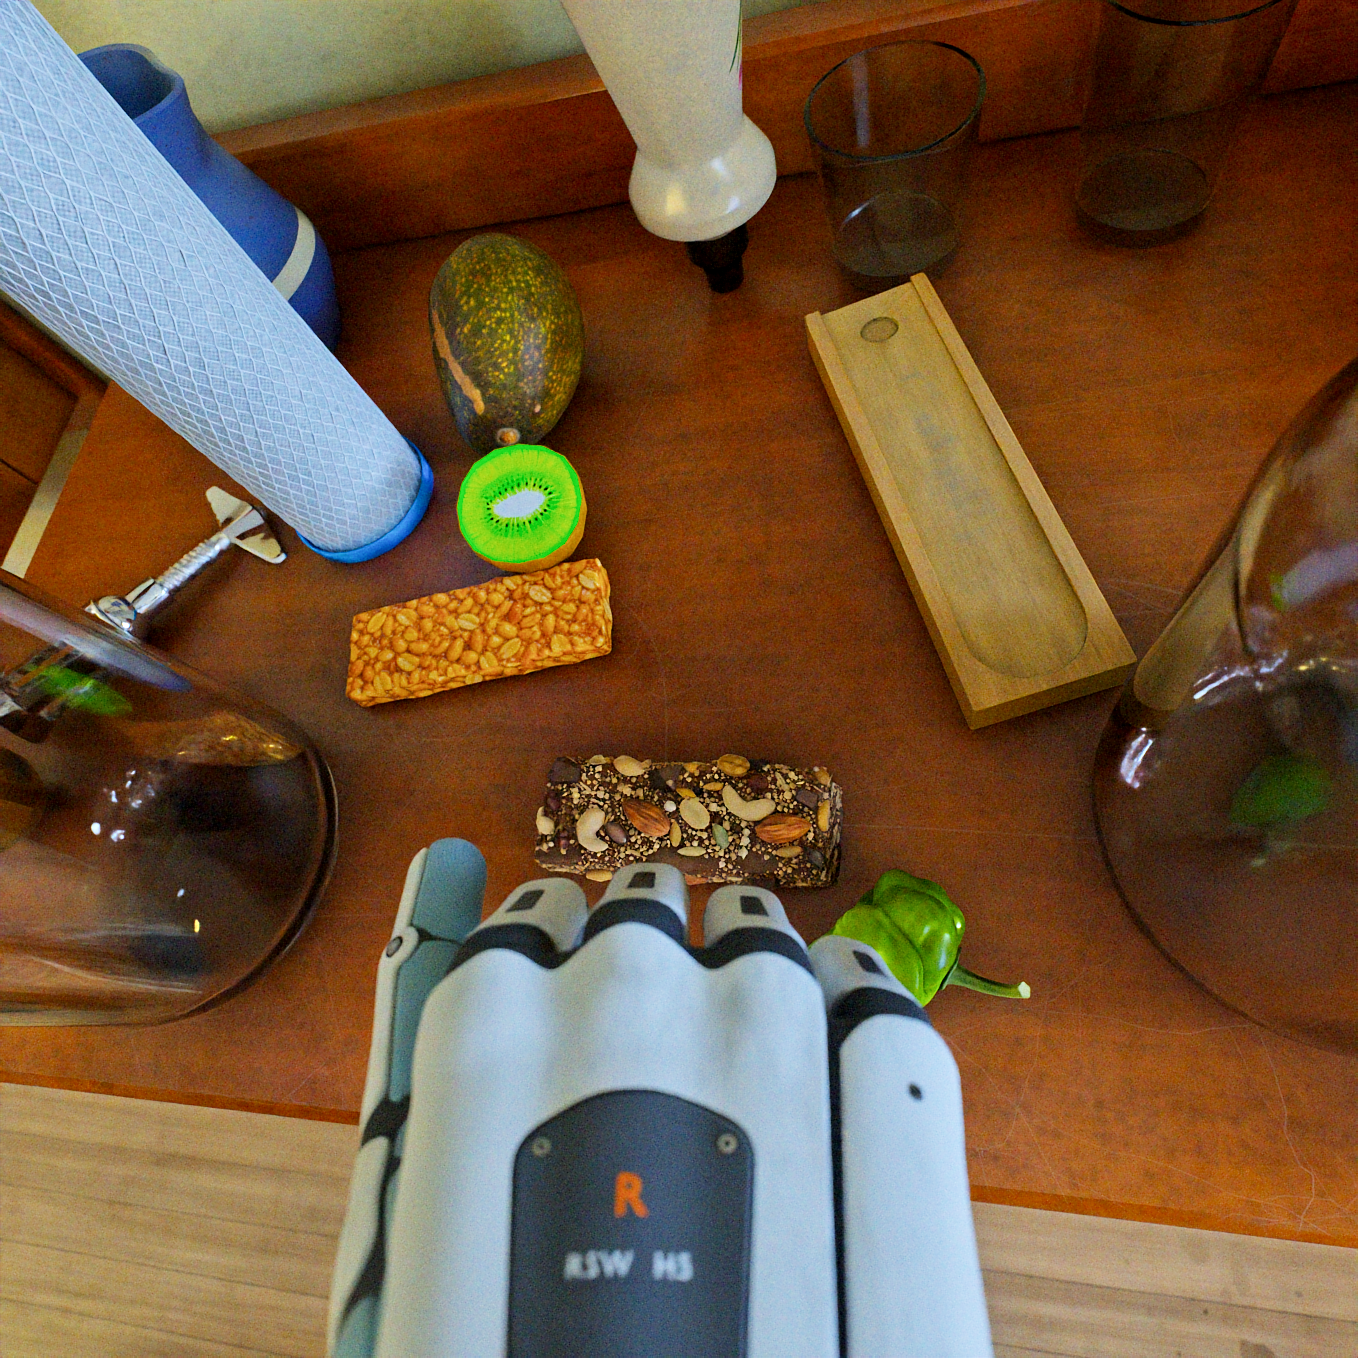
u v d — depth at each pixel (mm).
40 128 238
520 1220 97
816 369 395
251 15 445
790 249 432
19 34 231
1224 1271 884
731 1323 88
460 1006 121
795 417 387
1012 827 291
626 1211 97
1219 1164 240
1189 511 323
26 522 972
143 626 411
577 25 306
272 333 320
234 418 325
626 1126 105
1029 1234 936
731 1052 114
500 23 439
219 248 297
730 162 355
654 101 323
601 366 430
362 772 364
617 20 293
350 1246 108
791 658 337
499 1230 97
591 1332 87
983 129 420
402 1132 123
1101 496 334
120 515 471
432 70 464
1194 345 352
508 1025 118
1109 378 355
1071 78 395
